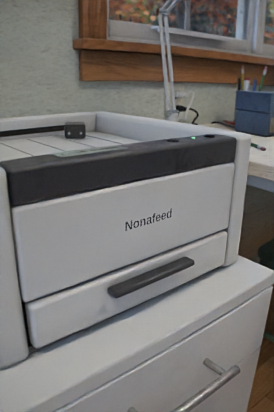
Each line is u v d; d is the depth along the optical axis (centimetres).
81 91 83.5
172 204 42.3
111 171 35.4
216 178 46.2
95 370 35.0
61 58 78.0
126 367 37.4
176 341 41.9
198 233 47.0
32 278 33.0
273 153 67.8
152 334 40.4
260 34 126.0
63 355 36.8
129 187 37.5
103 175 34.9
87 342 38.9
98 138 62.9
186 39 106.7
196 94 107.7
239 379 57.4
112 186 36.4
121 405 38.8
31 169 30.1
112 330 40.9
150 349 39.2
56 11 74.0
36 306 33.9
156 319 43.0
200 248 47.7
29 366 35.1
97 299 38.5
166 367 42.3
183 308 45.2
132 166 36.9
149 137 60.3
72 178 32.8
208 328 45.8
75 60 80.3
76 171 32.9
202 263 49.0
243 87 110.0
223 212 49.3
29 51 73.1
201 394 41.7
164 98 100.2
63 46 77.4
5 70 71.1
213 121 115.9
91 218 35.5
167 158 39.7
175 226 43.7
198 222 46.4
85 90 84.1
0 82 71.2
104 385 36.4
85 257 36.3
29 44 72.6
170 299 47.0
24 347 34.6
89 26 78.4
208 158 44.2
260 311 54.5
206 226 47.7
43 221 32.2
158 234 42.2
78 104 84.0
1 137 60.0
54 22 74.5
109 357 36.8
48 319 35.1
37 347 35.3
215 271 54.0
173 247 44.6
